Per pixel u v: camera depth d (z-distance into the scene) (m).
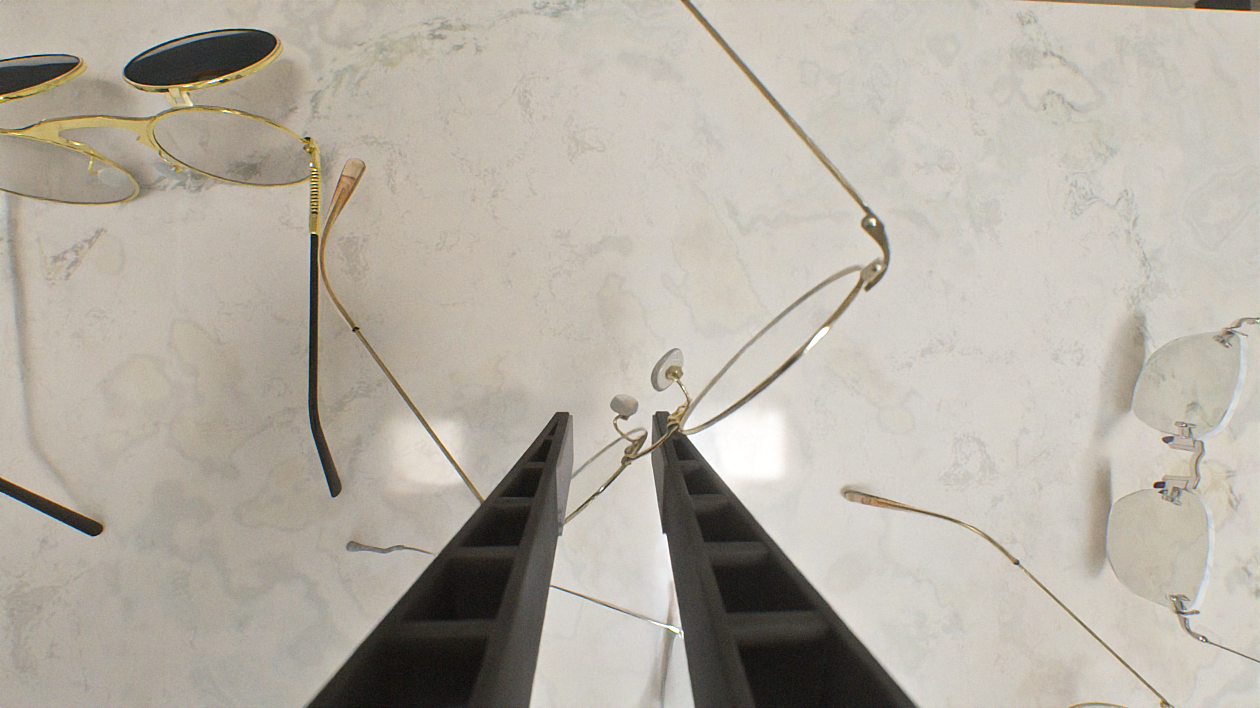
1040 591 0.219
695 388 0.214
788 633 0.062
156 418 0.197
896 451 0.219
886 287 0.225
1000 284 0.229
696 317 0.217
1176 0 0.813
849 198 0.227
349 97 0.213
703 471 0.106
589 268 0.215
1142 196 0.239
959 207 0.231
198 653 0.191
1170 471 0.229
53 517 0.178
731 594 0.079
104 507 0.193
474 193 0.214
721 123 0.225
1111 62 0.243
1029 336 0.229
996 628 0.216
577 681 0.201
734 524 0.090
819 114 0.229
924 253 0.228
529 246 0.214
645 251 0.218
